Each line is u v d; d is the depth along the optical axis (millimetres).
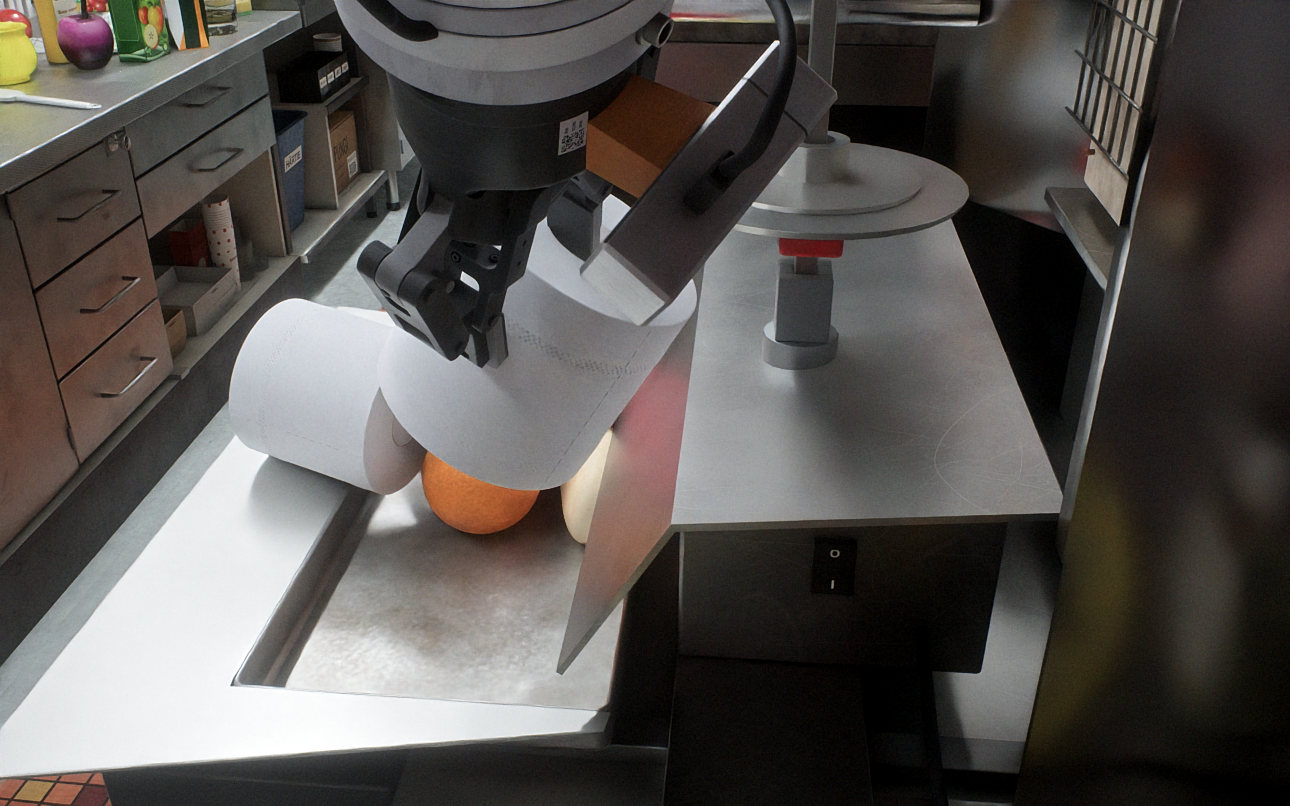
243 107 2792
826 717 613
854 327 691
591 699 647
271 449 766
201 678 619
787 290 634
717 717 613
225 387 2726
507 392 482
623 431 751
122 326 2306
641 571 543
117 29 2301
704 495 547
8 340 1939
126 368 2316
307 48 3644
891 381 627
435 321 386
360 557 764
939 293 722
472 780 615
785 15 317
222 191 3059
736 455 576
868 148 671
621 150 335
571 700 646
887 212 574
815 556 607
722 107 336
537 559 762
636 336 473
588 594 601
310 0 2893
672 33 1163
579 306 456
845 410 604
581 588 623
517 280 415
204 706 600
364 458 731
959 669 640
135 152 2312
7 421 1947
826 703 622
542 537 784
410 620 707
